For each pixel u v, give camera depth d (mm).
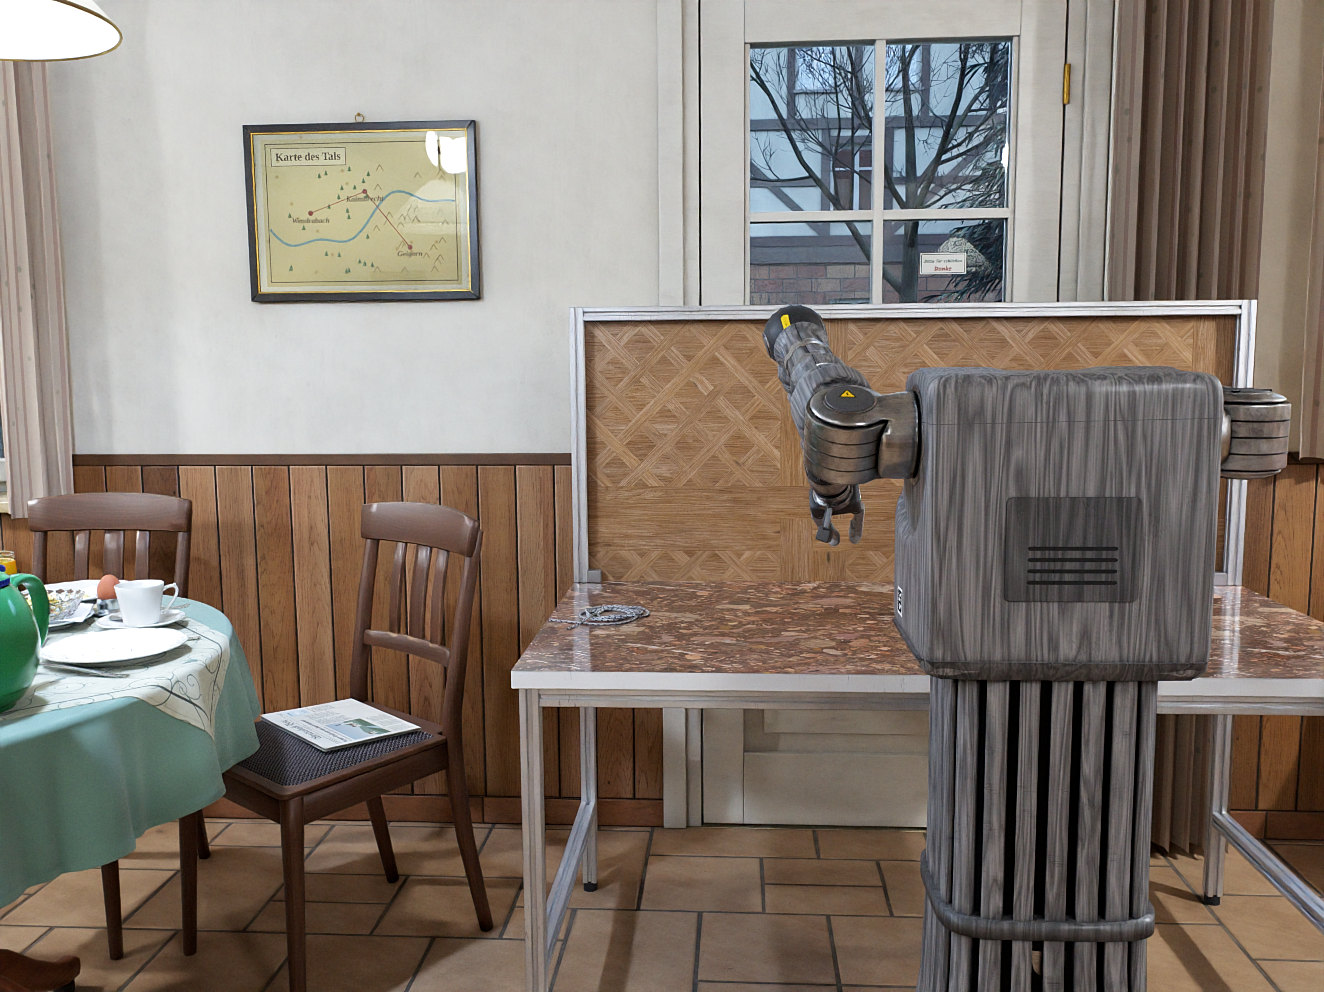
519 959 2304
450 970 2264
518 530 2878
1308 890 2115
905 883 2623
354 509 2901
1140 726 1323
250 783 2062
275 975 2255
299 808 2013
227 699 1869
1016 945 1348
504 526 2879
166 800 1641
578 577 2520
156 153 2830
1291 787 2824
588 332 2481
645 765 2930
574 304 2805
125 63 2808
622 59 2727
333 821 3001
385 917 2482
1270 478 2737
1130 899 1351
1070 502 1266
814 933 2399
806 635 2028
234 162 2820
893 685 1776
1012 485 1269
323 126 2770
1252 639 1975
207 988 2206
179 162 2829
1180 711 1763
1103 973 1352
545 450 2854
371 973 2256
